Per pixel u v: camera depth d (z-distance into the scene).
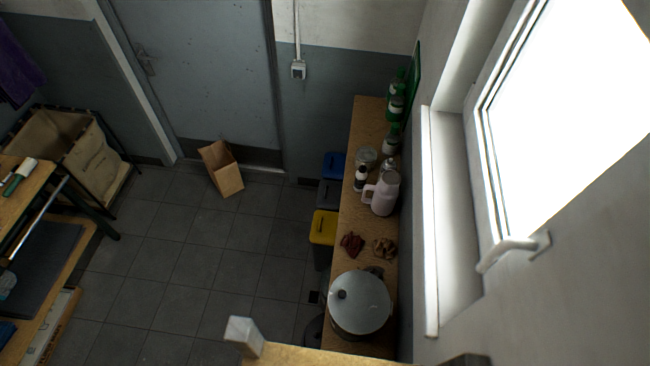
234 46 1.983
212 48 2.015
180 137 2.747
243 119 2.475
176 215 2.647
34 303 2.008
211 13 1.835
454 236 0.901
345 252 1.388
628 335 0.288
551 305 0.393
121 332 2.166
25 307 1.991
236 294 2.321
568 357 0.355
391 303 1.090
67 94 2.347
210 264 2.434
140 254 2.461
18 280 2.084
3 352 1.871
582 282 0.349
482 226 0.822
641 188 0.294
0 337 1.842
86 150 2.244
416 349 0.938
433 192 0.979
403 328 1.128
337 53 1.795
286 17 1.671
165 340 2.148
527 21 0.765
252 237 2.561
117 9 1.893
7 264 2.149
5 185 1.731
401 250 1.341
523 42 0.796
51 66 2.154
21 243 1.632
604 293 0.319
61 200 2.545
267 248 2.515
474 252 0.877
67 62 2.108
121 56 2.110
